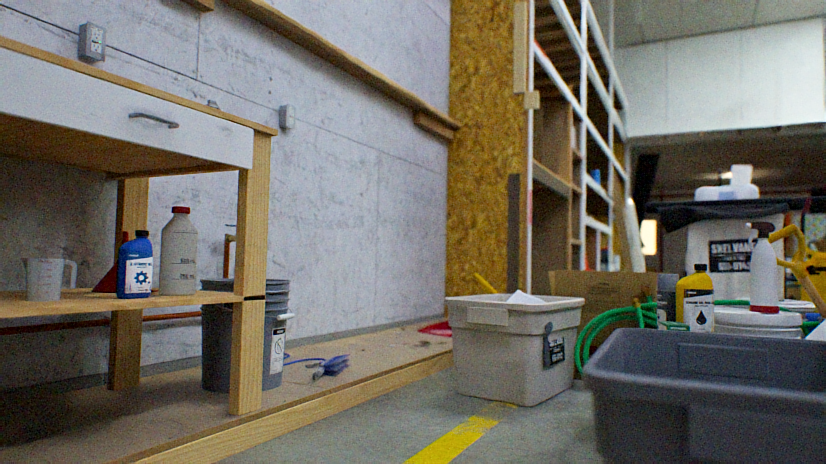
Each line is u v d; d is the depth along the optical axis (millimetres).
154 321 1964
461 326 2125
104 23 1800
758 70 9646
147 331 1939
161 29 1994
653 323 2267
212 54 2209
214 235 2214
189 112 1306
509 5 4178
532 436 1637
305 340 2733
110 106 1128
